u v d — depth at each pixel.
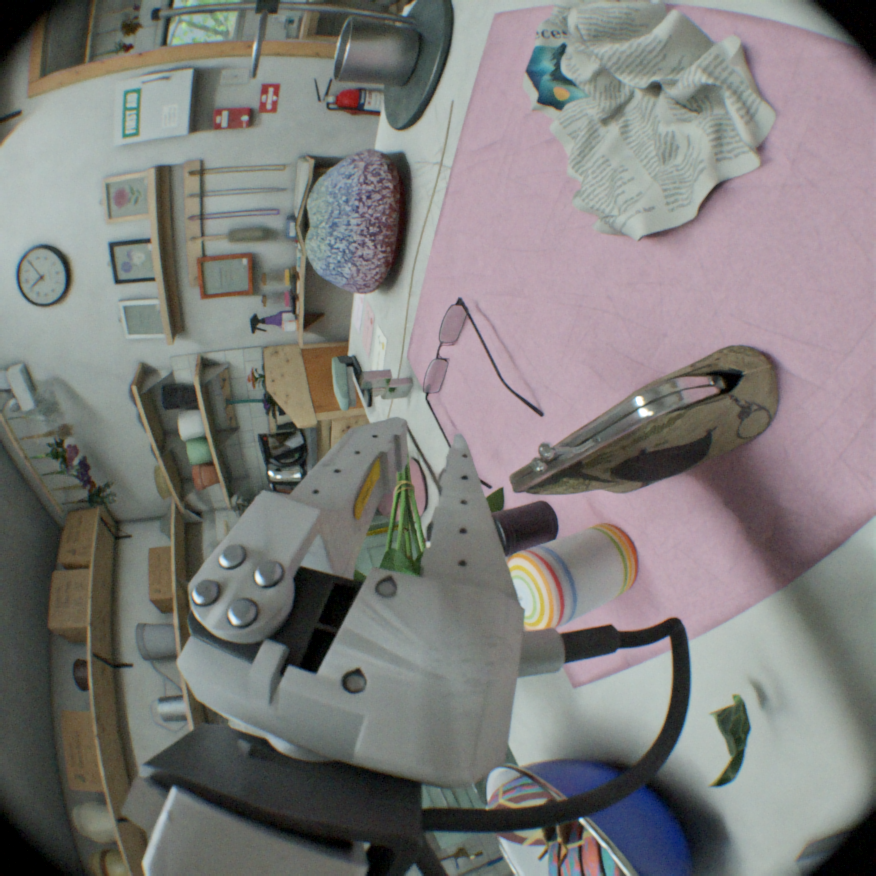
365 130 1.338
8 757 0.624
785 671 0.119
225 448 2.265
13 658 1.057
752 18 0.066
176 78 0.797
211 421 1.992
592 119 0.176
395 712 0.055
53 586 1.552
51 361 1.364
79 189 0.953
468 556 0.089
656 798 0.165
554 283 0.257
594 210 0.198
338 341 2.083
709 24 0.089
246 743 0.051
